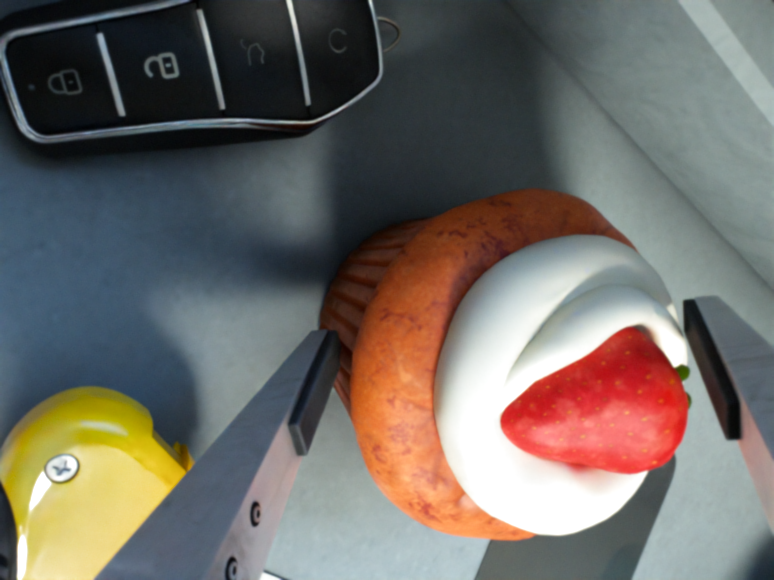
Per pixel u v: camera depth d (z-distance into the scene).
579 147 0.206
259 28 0.143
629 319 0.127
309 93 0.151
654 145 0.207
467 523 0.144
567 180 0.206
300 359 0.145
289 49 0.146
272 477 0.119
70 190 0.146
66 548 0.131
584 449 0.126
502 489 0.125
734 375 0.113
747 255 0.239
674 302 0.235
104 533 0.133
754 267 0.244
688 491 0.255
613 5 0.161
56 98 0.130
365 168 0.175
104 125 0.134
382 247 0.164
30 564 0.129
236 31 0.141
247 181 0.162
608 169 0.212
